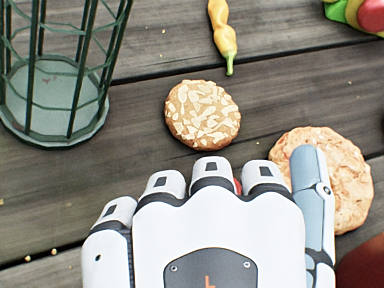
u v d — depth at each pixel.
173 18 0.479
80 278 0.346
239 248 0.171
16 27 0.423
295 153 0.234
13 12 0.429
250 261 0.167
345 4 0.525
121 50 0.444
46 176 0.372
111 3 0.465
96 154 0.392
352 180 0.423
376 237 0.377
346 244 0.422
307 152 0.231
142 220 0.181
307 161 0.228
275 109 0.466
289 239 0.173
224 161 0.235
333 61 0.517
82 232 0.361
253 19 0.510
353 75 0.516
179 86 0.427
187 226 0.178
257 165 0.227
